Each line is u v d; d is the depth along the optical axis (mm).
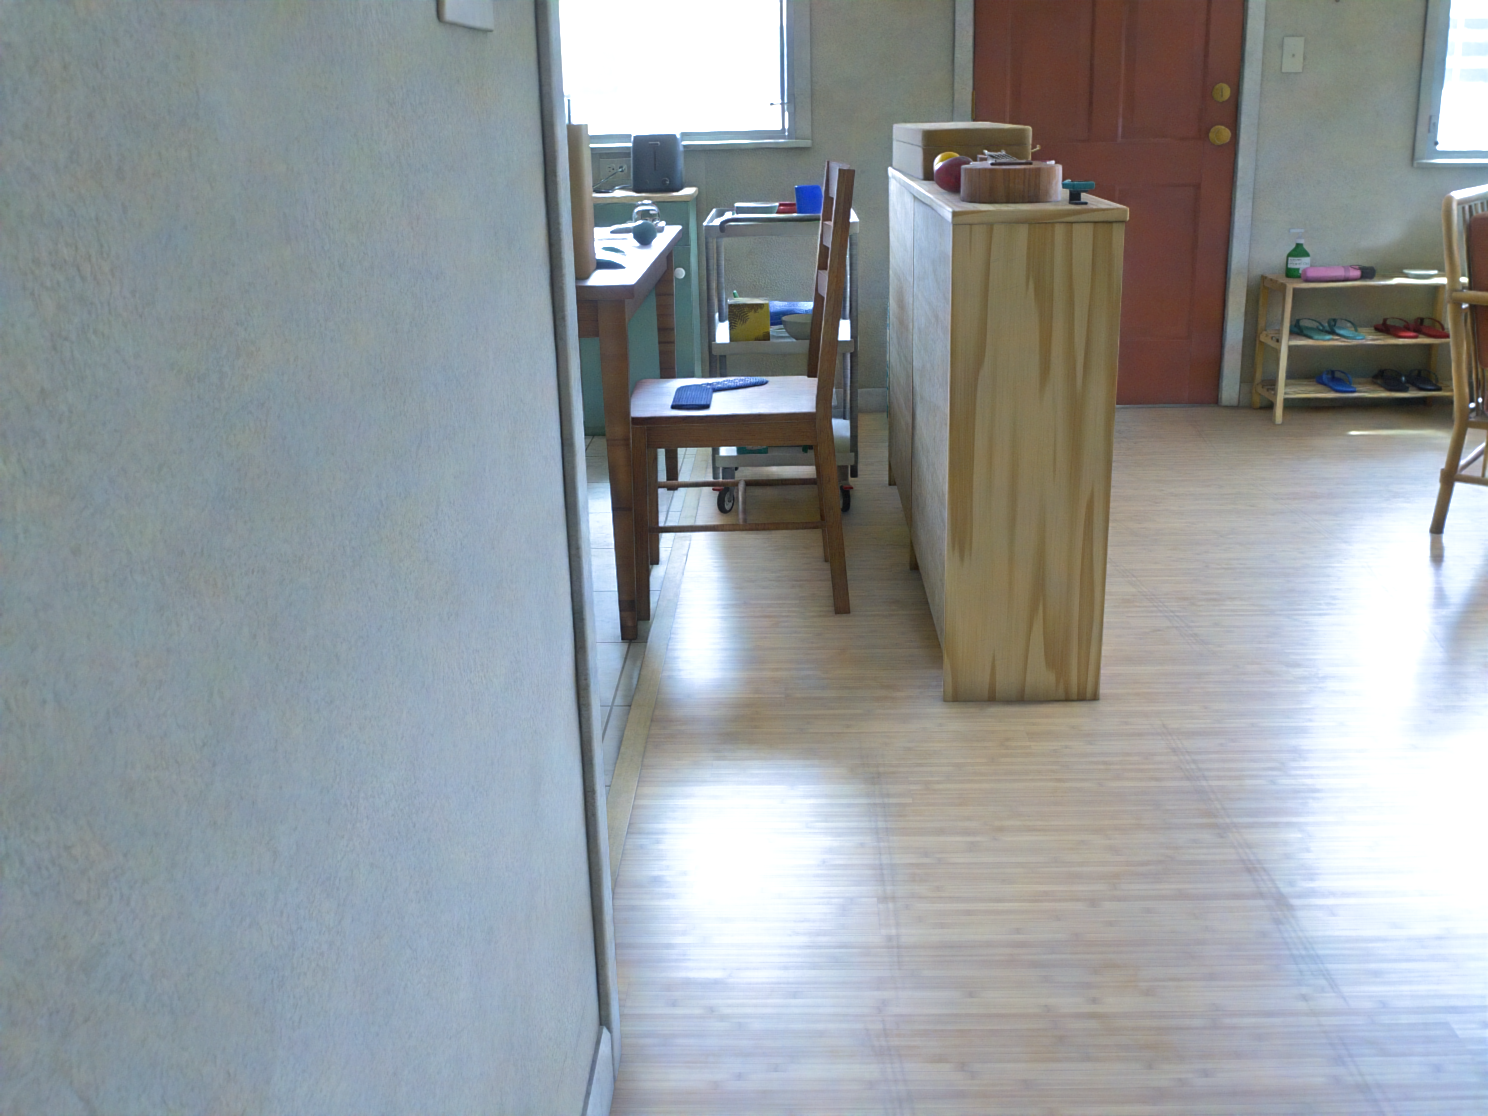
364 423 766
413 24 873
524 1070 1178
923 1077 1649
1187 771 2373
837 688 2748
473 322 1033
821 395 2992
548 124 1324
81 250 458
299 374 665
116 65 482
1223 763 2396
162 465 518
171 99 526
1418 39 4675
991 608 2613
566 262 1370
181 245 535
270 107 629
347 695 731
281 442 641
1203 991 1789
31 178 427
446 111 956
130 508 492
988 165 2580
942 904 2005
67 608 447
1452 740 2451
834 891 2046
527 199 1251
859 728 2572
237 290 590
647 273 3028
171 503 525
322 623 693
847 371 4306
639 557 3091
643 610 3127
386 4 813
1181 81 4750
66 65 448
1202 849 2127
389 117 819
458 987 956
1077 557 2578
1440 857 2079
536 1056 1233
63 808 442
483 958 1034
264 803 613
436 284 926
